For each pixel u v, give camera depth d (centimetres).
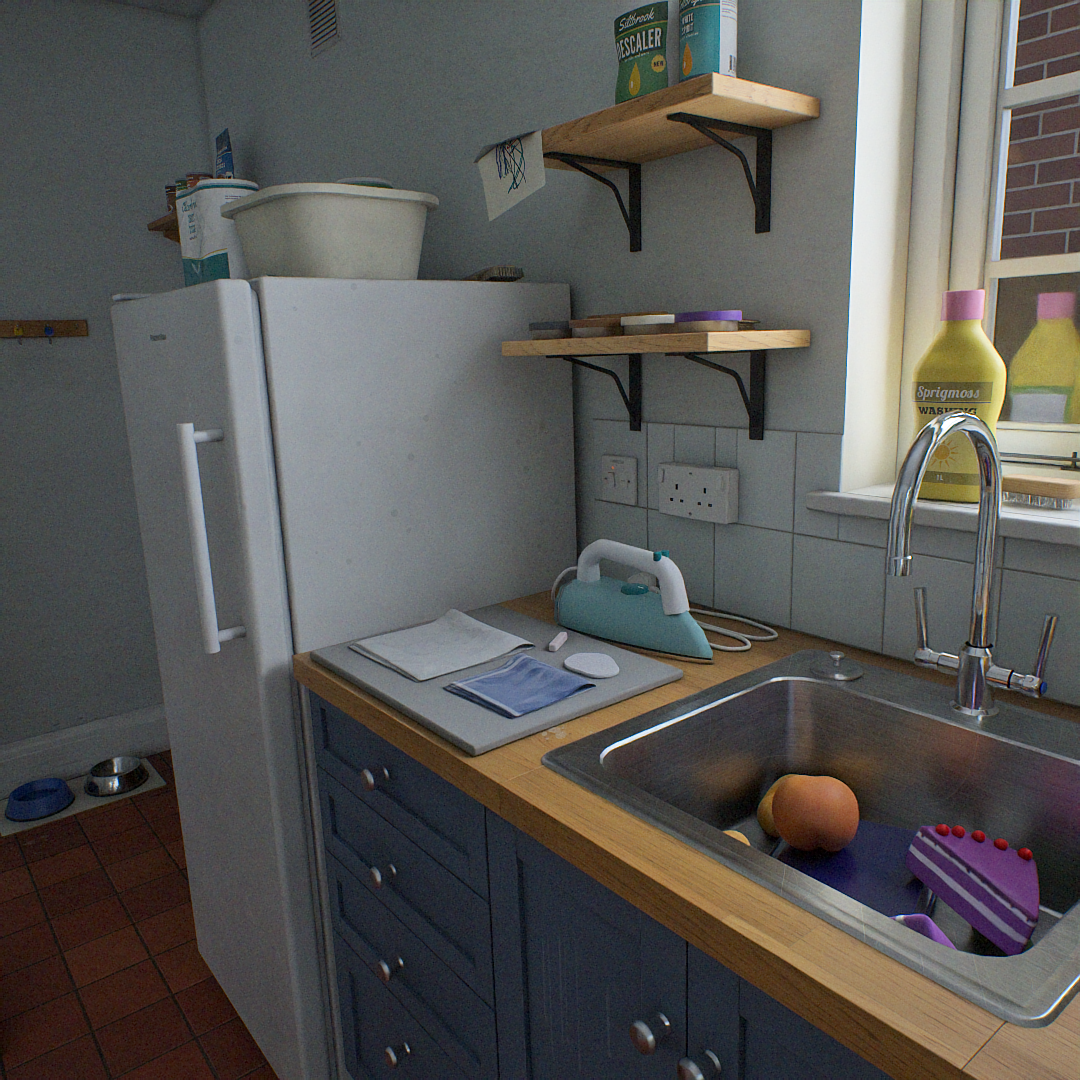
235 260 156.8
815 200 119.0
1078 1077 52.2
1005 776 95.7
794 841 93.7
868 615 122.5
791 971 62.6
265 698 132.3
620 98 128.7
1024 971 60.7
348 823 131.2
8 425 262.5
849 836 92.7
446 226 188.3
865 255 118.2
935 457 113.3
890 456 129.9
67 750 284.9
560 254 161.2
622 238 148.3
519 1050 99.7
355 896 131.6
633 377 150.2
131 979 192.8
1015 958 62.0
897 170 119.9
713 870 73.9
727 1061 72.4
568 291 156.9
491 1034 104.5
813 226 119.9
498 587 157.0
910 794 104.8
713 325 113.7
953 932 90.5
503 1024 101.7
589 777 89.8
